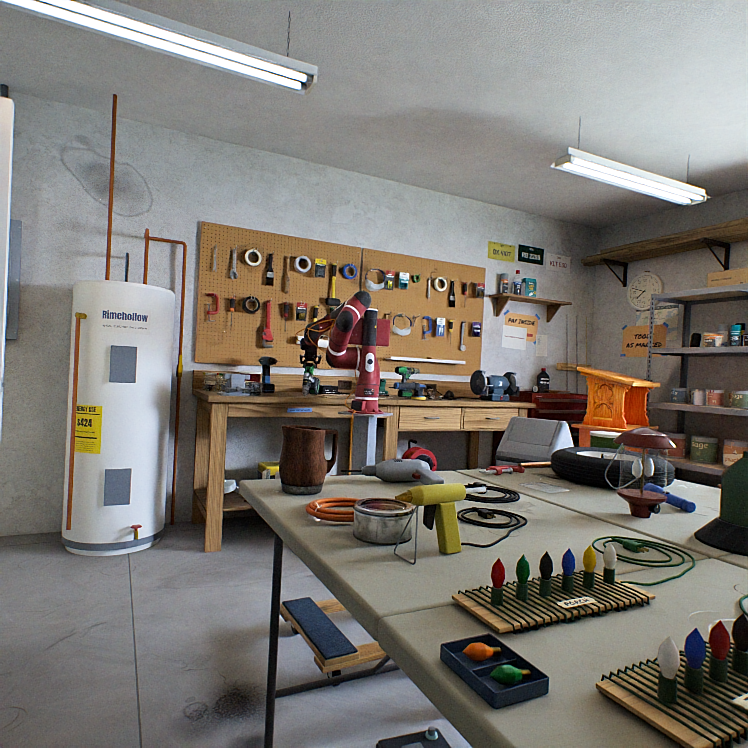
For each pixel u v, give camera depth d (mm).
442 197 4390
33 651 1924
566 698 568
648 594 830
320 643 1815
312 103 3024
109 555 2885
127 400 2882
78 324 2809
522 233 4780
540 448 2951
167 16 2333
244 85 2869
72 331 2924
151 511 3017
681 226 4429
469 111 3026
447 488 991
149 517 3006
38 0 1890
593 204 4503
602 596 813
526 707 549
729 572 984
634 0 2096
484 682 558
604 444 2071
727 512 1154
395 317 4201
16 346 3114
